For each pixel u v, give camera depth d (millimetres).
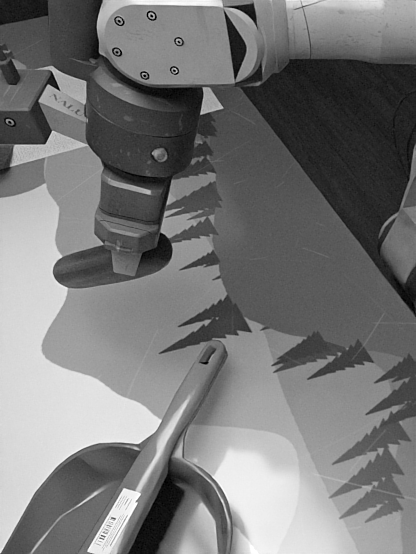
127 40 374
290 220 888
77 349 735
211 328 765
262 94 2425
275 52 410
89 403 693
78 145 958
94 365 723
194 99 454
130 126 436
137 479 565
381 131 2328
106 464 615
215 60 394
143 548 570
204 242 852
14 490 629
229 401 705
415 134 2330
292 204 908
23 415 680
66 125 463
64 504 612
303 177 946
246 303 792
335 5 406
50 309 768
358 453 676
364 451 678
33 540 591
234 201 904
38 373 712
